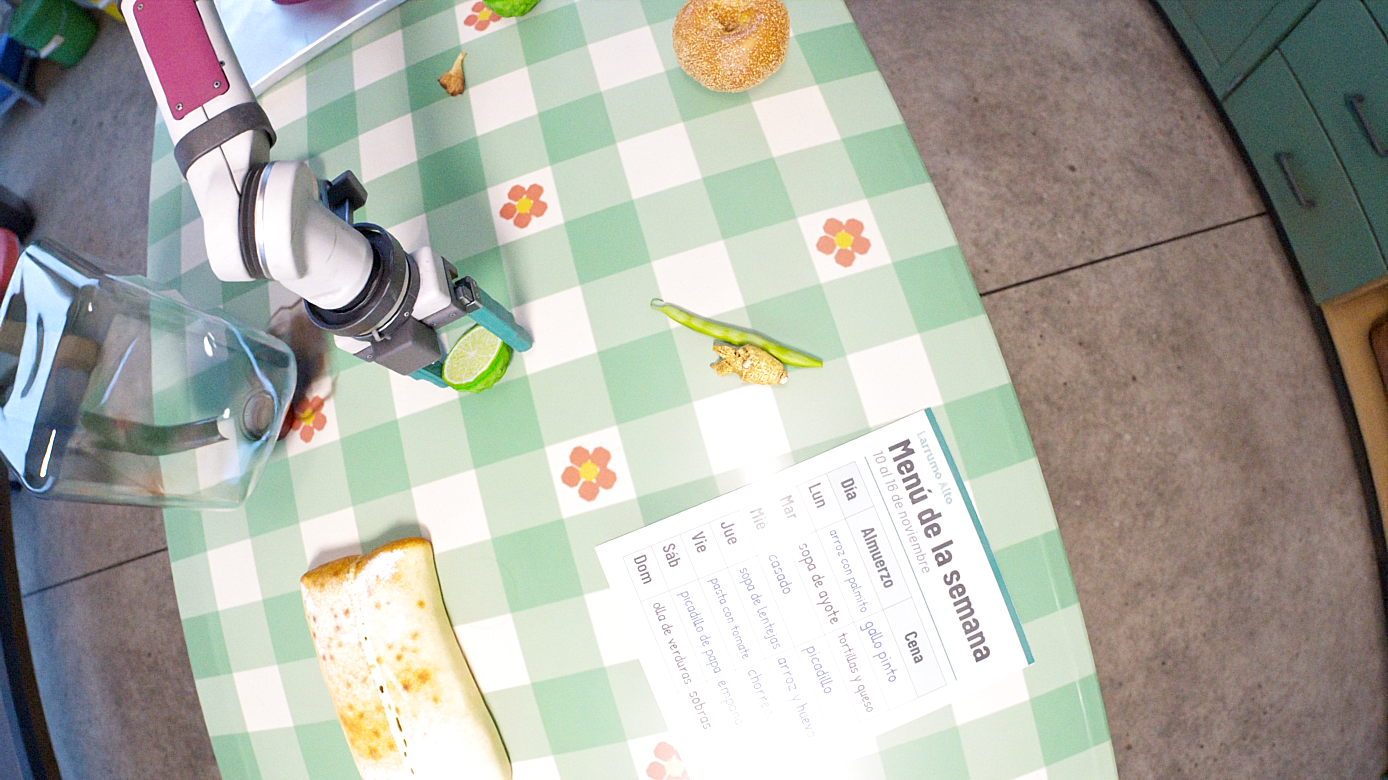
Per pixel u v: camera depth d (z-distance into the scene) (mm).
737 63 514
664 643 493
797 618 485
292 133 610
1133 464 1171
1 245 1341
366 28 622
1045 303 1238
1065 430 1197
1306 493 1109
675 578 499
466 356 517
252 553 543
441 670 473
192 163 263
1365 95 755
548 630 505
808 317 520
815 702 474
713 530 502
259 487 552
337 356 561
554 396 532
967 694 462
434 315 408
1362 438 1065
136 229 1540
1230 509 1130
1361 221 872
